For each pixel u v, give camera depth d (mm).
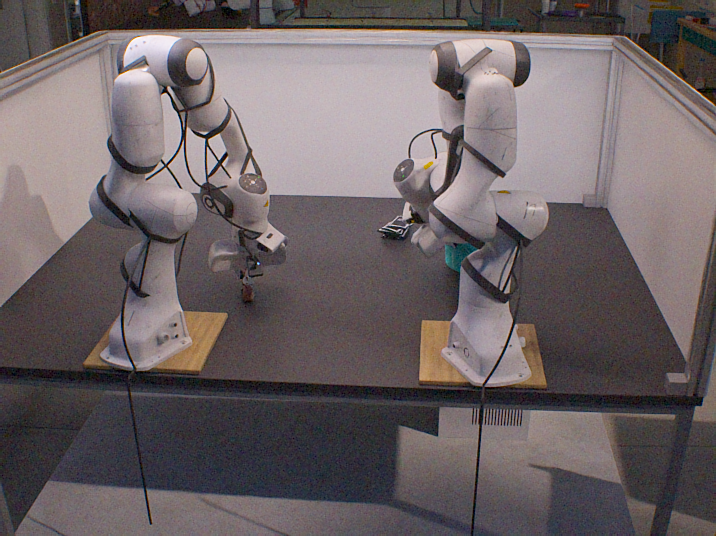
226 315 2056
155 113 1715
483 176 1679
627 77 2525
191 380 1817
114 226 1809
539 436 2606
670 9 7249
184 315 2053
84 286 2230
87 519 2242
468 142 1688
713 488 2694
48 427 3015
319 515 2274
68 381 1859
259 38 2645
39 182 2318
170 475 2426
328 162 2838
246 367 1853
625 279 2272
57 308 2111
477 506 2306
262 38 2645
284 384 1802
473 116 1663
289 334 1991
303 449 2549
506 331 1793
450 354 1871
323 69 2704
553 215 2720
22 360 1871
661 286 2099
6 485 2703
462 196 1697
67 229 2520
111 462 2477
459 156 1878
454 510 2292
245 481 2406
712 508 2602
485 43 1706
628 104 2508
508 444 2570
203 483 2395
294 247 2475
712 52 6091
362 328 2019
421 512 2285
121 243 2505
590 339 1967
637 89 2397
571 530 2211
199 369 1822
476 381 1762
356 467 2469
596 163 2764
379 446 2564
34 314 2079
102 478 2407
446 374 1804
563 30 9040
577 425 2658
